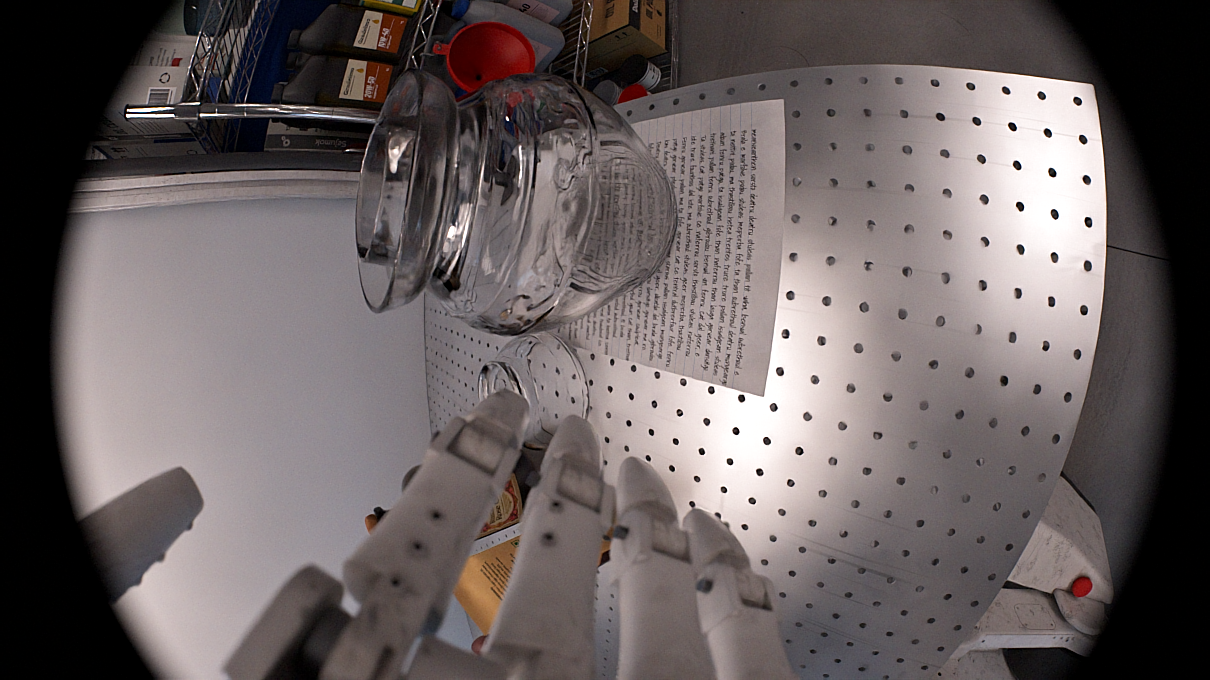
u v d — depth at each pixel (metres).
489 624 0.222
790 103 0.201
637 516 0.070
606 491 0.071
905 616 0.168
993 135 0.113
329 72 0.393
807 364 0.223
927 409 0.170
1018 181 0.109
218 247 0.342
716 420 0.274
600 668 0.424
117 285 0.203
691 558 0.064
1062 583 0.235
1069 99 0.068
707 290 0.267
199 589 0.304
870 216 0.182
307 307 0.488
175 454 0.304
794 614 0.232
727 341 0.261
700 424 0.284
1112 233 0.296
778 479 0.242
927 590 0.160
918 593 0.164
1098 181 0.069
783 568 0.240
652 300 0.302
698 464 0.288
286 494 0.480
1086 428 0.385
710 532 0.081
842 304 0.203
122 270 0.207
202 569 0.318
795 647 0.229
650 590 0.053
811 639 0.220
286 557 0.471
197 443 0.341
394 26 0.435
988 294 0.137
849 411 0.205
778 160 0.216
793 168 0.210
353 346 0.565
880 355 0.189
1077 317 0.094
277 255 0.429
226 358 0.383
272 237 0.415
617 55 0.977
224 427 0.385
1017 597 0.286
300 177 0.401
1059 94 0.071
